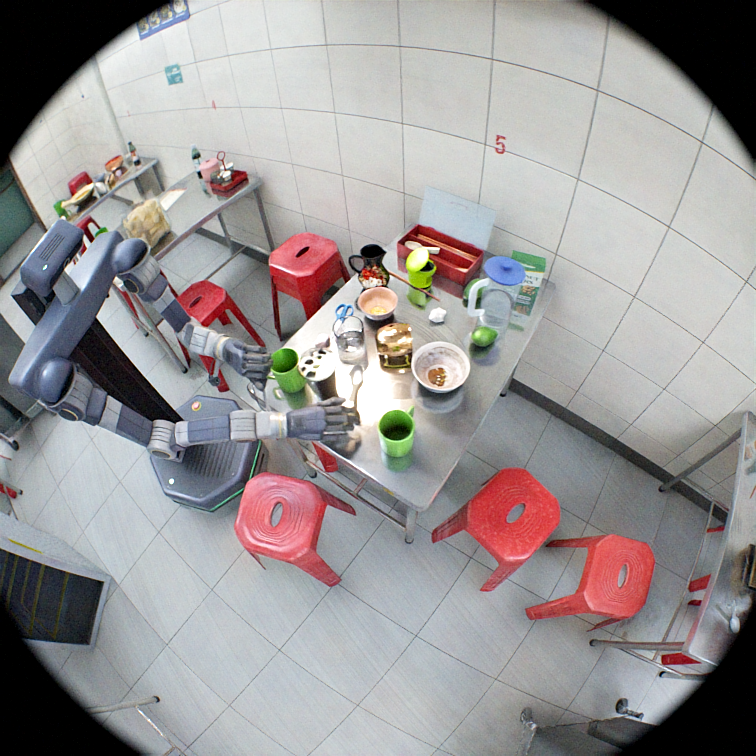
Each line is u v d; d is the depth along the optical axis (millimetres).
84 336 912
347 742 1083
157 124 1865
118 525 1595
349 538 1573
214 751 1010
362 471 949
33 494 1660
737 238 652
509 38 670
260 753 1031
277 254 1686
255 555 1419
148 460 1784
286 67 1120
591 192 915
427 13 713
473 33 710
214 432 874
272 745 1060
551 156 910
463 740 1060
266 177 1760
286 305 2266
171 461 1513
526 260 1082
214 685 1208
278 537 1156
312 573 1272
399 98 1035
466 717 1123
